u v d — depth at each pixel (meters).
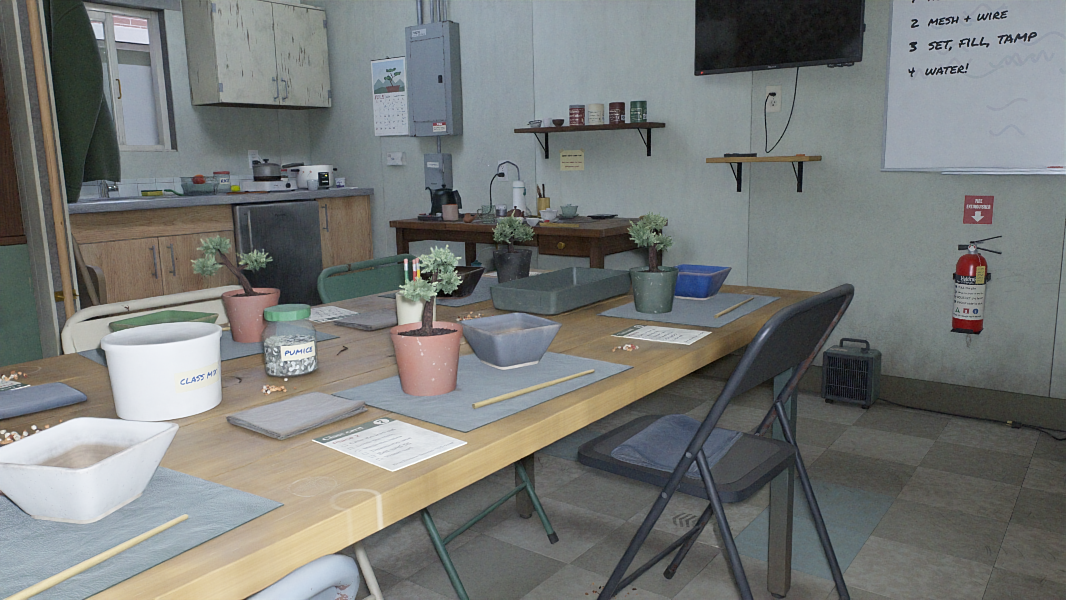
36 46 2.210
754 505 2.443
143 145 4.614
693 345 1.333
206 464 0.851
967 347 3.196
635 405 3.448
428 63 4.559
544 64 4.202
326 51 5.117
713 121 3.691
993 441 2.933
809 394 3.550
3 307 2.247
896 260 3.306
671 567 2.008
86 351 1.373
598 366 1.201
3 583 0.609
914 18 3.119
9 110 2.215
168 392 0.993
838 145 3.375
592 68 4.032
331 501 0.750
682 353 1.281
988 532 2.239
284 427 0.935
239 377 1.195
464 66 4.529
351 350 1.350
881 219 3.317
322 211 4.836
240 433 0.947
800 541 2.211
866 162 3.318
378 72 4.933
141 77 4.693
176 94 4.668
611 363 1.220
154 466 0.764
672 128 3.819
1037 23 2.885
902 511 2.380
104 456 0.789
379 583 2.039
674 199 3.870
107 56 4.431
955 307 3.112
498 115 4.437
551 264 4.375
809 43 3.299
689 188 3.814
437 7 4.518
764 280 3.661
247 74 4.682
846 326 3.470
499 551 2.191
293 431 0.929
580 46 4.055
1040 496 2.461
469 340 1.231
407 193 4.958
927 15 3.091
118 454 0.701
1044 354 3.040
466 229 3.840
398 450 0.875
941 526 2.280
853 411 3.305
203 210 4.216
